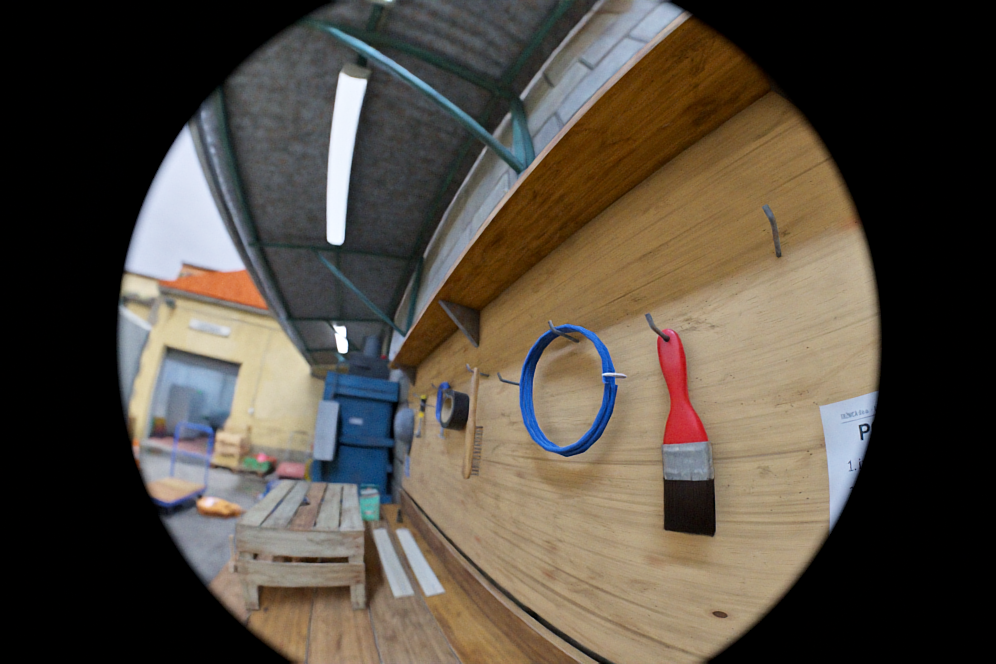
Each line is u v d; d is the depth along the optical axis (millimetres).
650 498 224
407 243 1984
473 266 534
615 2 393
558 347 416
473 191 1233
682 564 166
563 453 313
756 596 93
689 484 176
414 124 1006
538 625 282
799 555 81
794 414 127
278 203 1166
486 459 539
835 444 89
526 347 496
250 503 2018
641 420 262
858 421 76
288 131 787
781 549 97
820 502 85
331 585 336
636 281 303
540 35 614
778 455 130
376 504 890
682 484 180
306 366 4984
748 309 177
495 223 414
